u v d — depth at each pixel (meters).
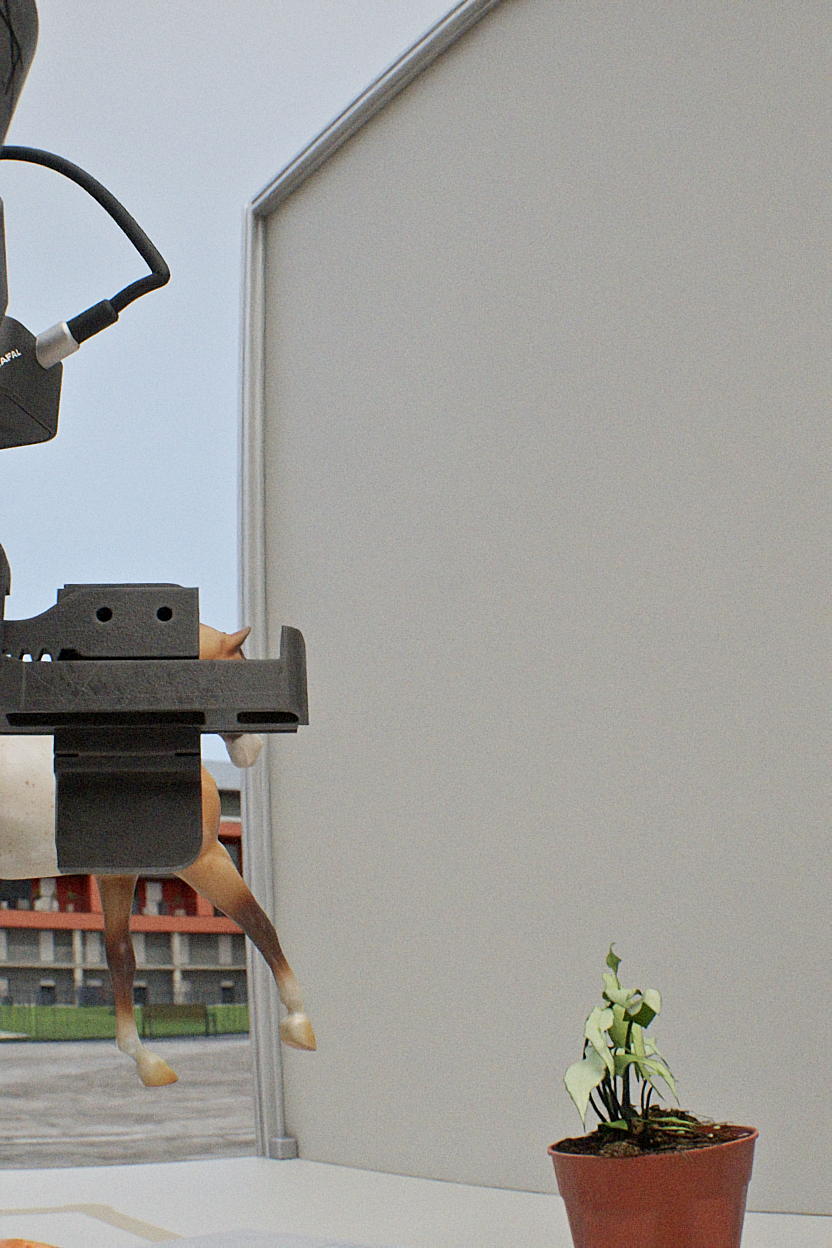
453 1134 0.878
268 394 1.249
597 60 0.896
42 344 0.378
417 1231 0.683
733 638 0.734
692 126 0.806
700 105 0.802
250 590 1.189
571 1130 0.783
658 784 0.767
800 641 0.693
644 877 0.766
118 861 0.243
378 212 1.125
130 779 0.248
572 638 0.847
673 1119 0.494
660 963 0.745
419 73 1.102
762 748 0.706
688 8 0.819
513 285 0.947
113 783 0.249
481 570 0.936
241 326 1.276
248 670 0.242
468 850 0.907
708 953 0.716
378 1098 0.957
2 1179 0.872
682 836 0.746
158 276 0.379
